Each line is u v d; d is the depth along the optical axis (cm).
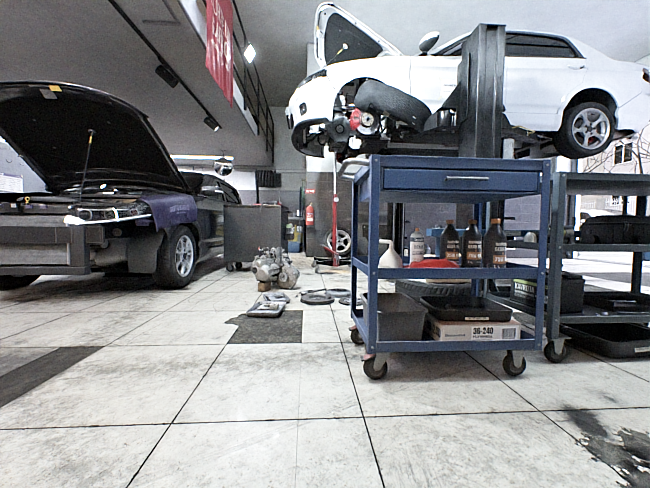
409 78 310.6
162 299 236.0
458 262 140.5
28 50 307.7
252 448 78.0
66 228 203.4
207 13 270.1
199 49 302.8
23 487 65.7
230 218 377.4
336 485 67.0
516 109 323.6
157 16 255.8
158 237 248.1
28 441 79.6
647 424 89.4
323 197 582.7
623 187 141.3
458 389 107.8
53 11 251.2
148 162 289.9
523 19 426.2
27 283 280.6
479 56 259.0
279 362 127.9
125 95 411.3
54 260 207.3
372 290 107.0
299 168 877.8
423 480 68.6
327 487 66.5
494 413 93.9
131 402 97.7
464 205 280.3
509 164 108.5
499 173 108.4
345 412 93.6
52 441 79.7
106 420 88.6
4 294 247.2
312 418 90.6
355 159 108.4
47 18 259.8
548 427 87.5
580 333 145.9
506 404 98.9
